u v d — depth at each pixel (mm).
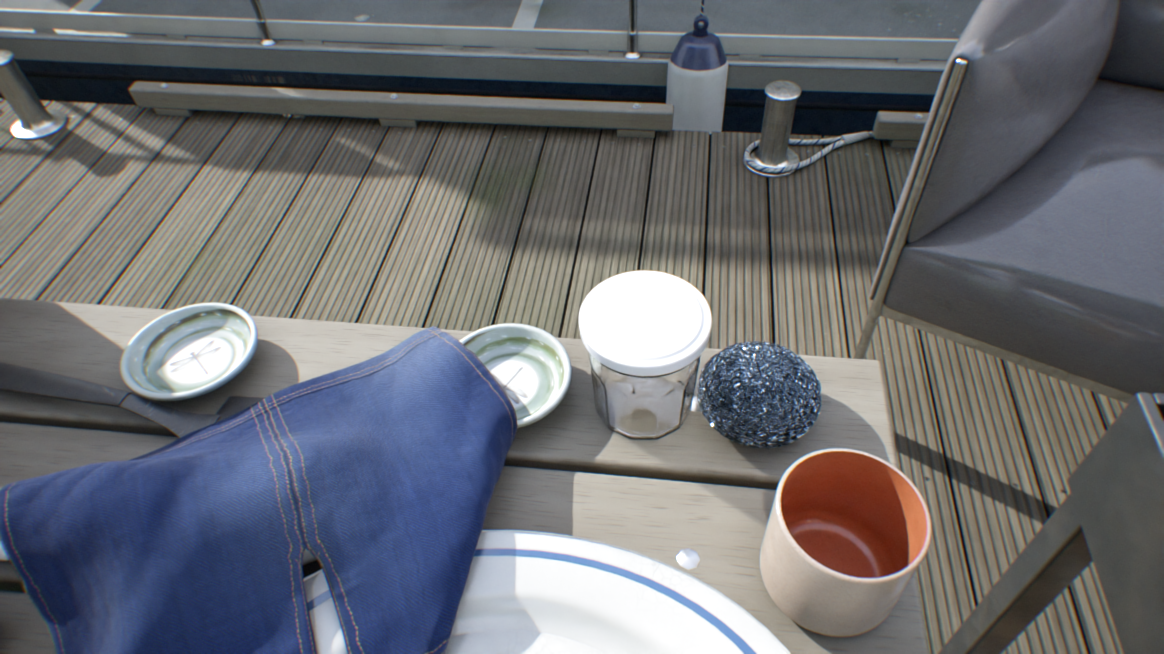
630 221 1837
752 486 531
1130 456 511
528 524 505
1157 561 477
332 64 2463
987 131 991
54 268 1792
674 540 494
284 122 2164
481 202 1903
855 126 2398
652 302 504
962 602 1210
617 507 511
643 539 495
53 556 440
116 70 2585
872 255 1732
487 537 471
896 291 1177
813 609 426
